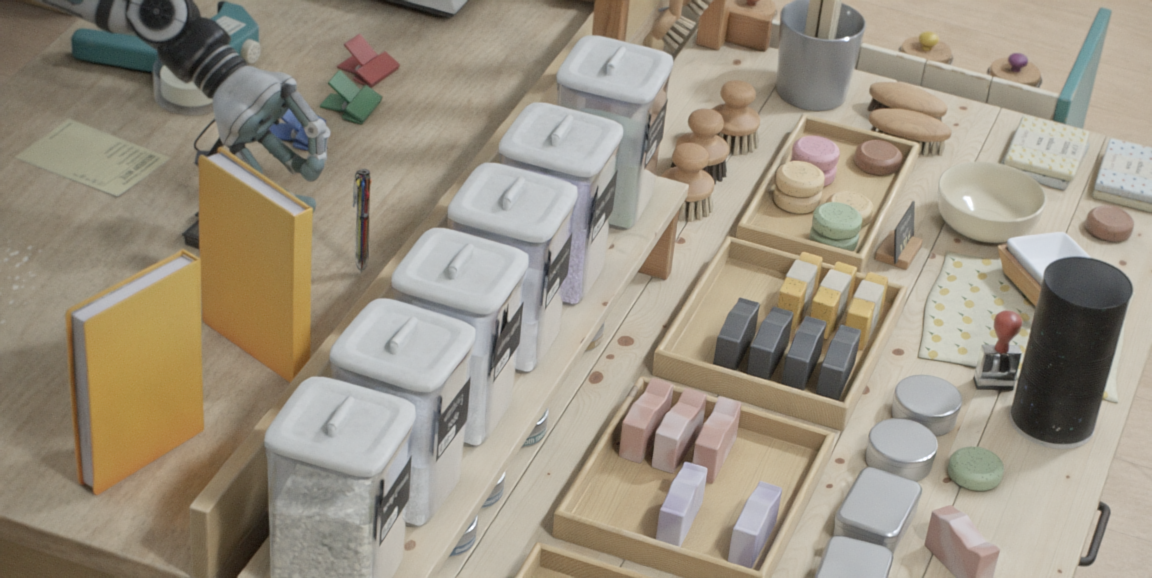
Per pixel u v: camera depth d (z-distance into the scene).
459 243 2.464
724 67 3.404
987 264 3.080
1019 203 3.168
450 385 2.464
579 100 3.088
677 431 2.666
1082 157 3.289
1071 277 2.771
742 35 3.444
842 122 3.320
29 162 2.874
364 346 2.316
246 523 2.396
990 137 3.328
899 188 3.160
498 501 2.638
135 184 2.861
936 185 3.219
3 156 2.879
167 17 2.684
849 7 3.333
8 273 2.702
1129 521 3.962
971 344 2.944
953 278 3.048
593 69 2.756
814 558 2.615
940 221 3.153
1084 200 3.226
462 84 3.107
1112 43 5.205
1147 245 3.156
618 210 2.824
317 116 2.989
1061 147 3.273
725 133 3.210
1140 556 3.897
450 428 2.365
